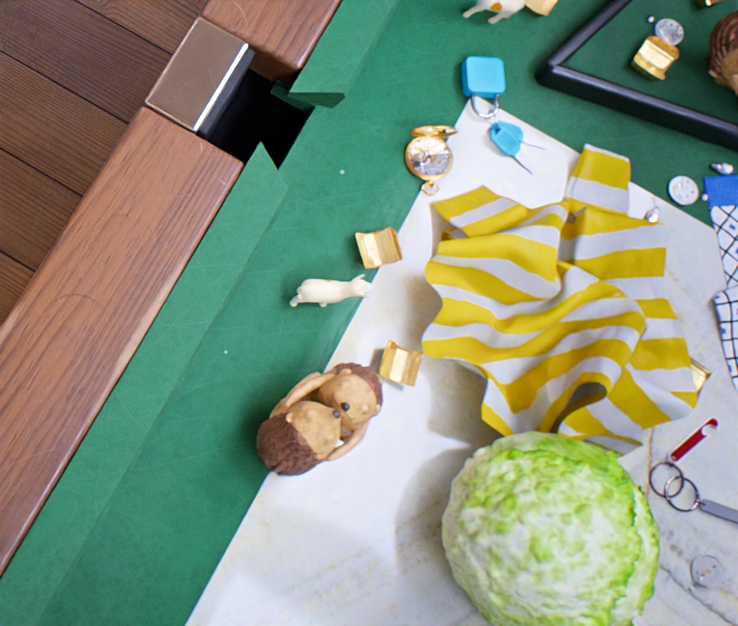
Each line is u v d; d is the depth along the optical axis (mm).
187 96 1062
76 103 1933
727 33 1042
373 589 978
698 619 974
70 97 1936
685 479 1006
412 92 1112
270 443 955
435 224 1072
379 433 1016
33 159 1903
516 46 1128
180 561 984
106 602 973
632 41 1132
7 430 974
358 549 987
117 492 967
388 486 1003
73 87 1941
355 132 1099
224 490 1002
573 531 859
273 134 1277
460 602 975
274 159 1269
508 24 1135
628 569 856
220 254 1022
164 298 1011
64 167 1900
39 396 983
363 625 969
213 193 1037
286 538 989
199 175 1042
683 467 1011
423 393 1026
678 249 1069
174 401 1023
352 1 1095
